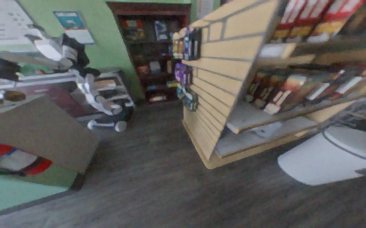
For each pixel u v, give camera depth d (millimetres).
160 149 1238
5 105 686
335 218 677
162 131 1513
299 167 816
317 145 699
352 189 800
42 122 801
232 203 773
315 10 325
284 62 805
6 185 580
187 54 568
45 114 836
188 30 509
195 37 514
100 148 1310
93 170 1064
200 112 821
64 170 838
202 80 649
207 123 746
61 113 973
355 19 292
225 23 365
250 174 938
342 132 643
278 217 697
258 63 736
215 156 998
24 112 711
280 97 505
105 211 779
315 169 729
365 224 647
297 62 848
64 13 1289
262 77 563
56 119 912
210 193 835
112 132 1564
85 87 1259
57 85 1495
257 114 579
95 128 1609
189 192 849
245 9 301
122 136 1474
